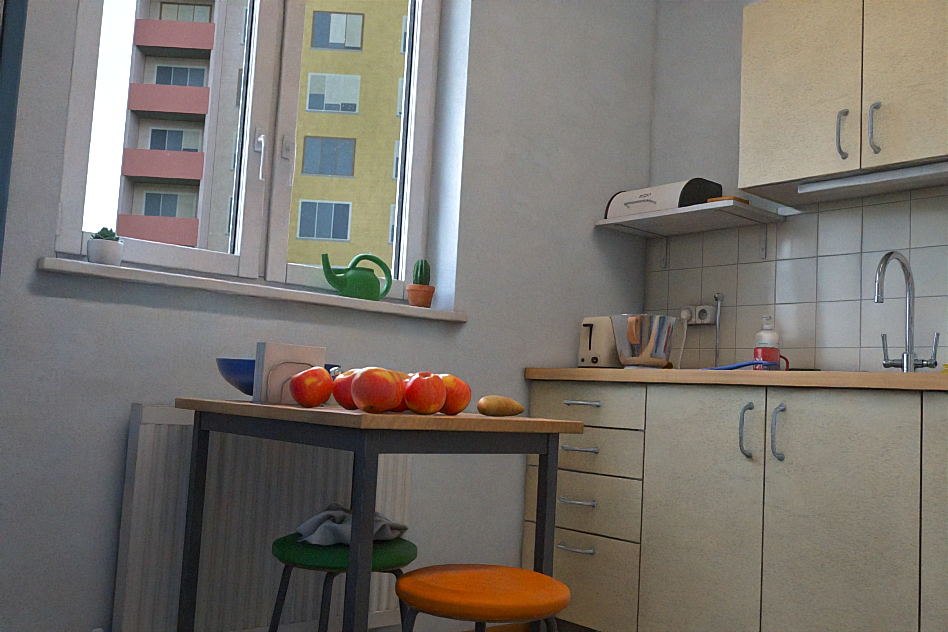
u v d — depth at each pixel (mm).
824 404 2235
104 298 2148
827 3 2657
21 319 2028
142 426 2104
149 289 2220
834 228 2902
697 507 2487
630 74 3462
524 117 3083
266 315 2425
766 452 2343
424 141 2970
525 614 1496
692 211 2964
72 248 2235
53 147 2084
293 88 2656
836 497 2188
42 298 2058
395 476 2569
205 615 2184
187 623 2047
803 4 2717
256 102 2576
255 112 2573
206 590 2187
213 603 2198
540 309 3104
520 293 3044
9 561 1996
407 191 2936
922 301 2667
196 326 2295
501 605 1485
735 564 2380
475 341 2907
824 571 2192
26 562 2019
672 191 3084
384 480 2544
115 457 2153
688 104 3410
